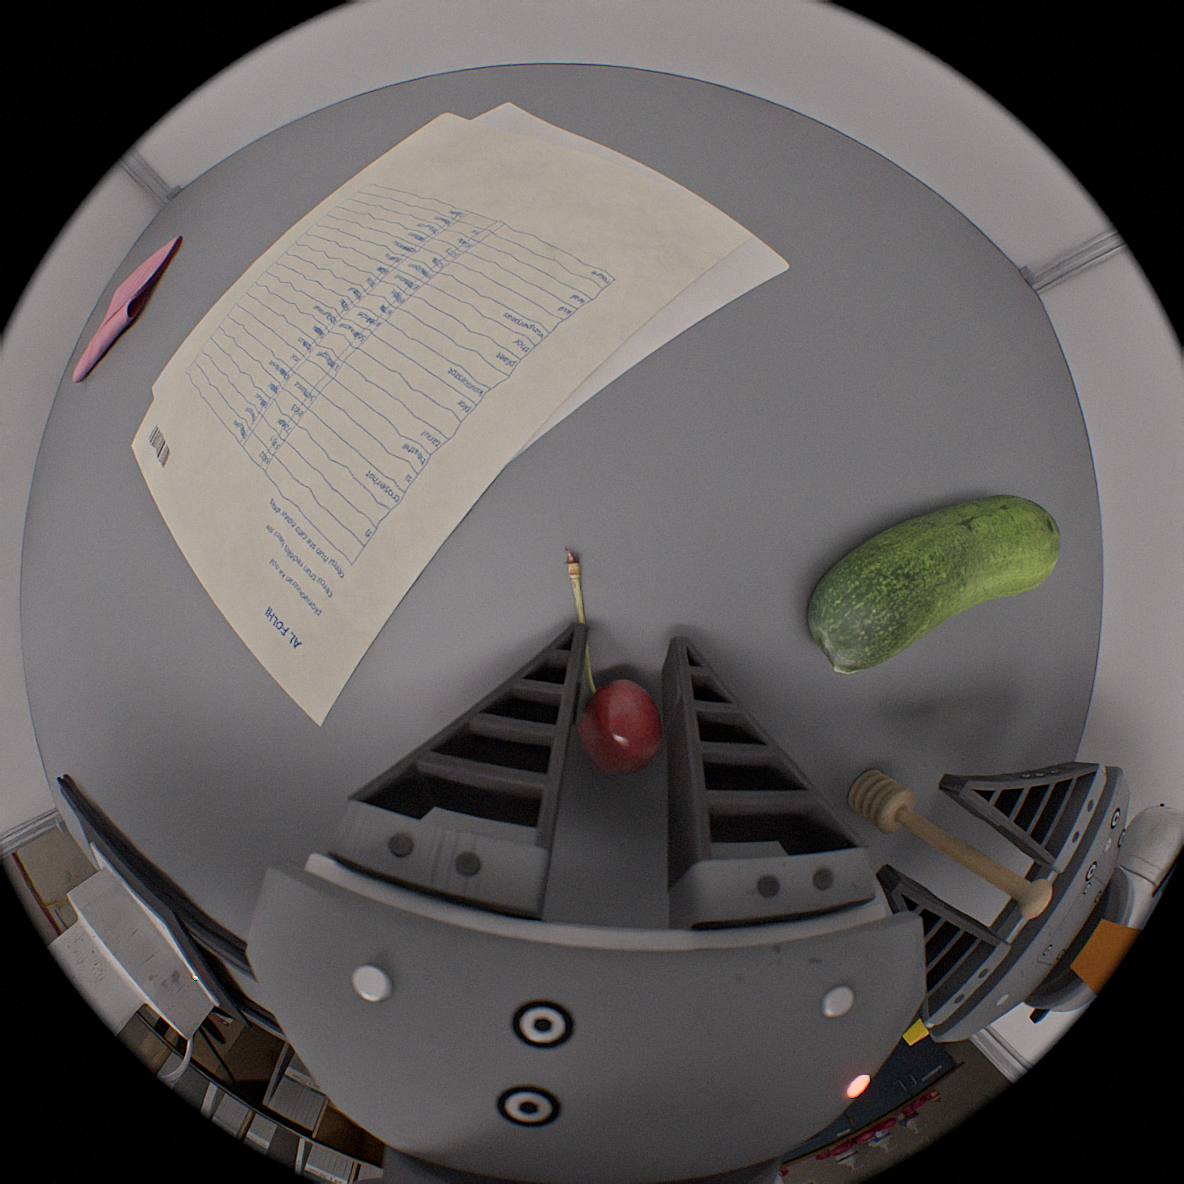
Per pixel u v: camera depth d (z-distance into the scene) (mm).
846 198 134
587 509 131
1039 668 148
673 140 127
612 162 126
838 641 109
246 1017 105
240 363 119
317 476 124
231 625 123
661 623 133
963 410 140
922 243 138
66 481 107
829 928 52
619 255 128
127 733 119
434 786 80
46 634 107
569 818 133
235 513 122
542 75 119
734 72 101
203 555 121
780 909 53
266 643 125
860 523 136
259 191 111
